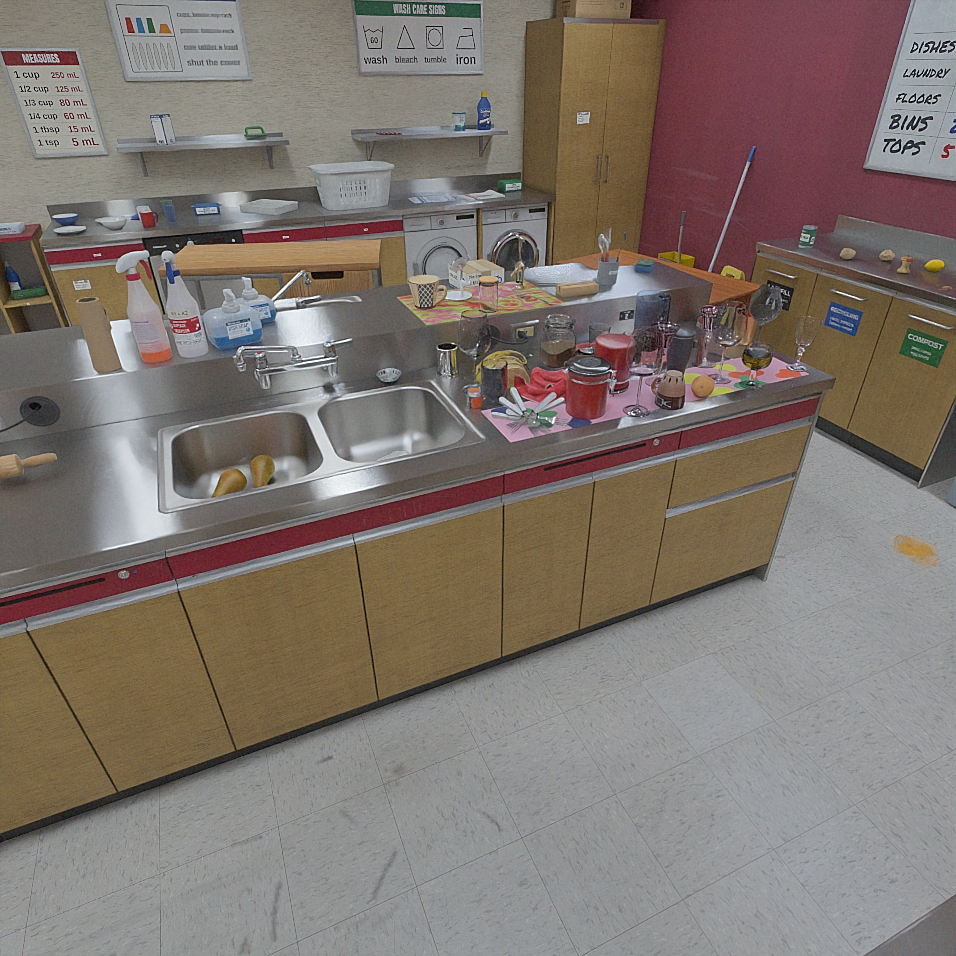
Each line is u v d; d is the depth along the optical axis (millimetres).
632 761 1935
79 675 1519
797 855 1702
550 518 1907
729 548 2378
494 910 1595
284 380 1998
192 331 1845
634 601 2299
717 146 4626
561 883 1647
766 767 1916
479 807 1817
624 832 1756
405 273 4907
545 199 5045
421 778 1893
